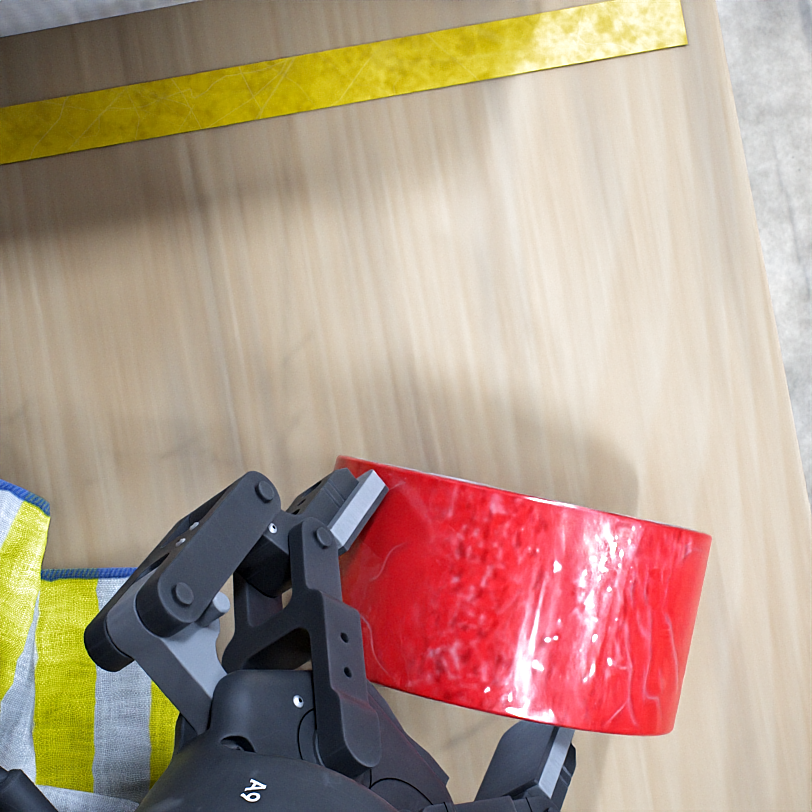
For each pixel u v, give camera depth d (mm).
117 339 533
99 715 520
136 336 533
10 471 531
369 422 533
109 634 350
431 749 528
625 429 533
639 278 535
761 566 531
